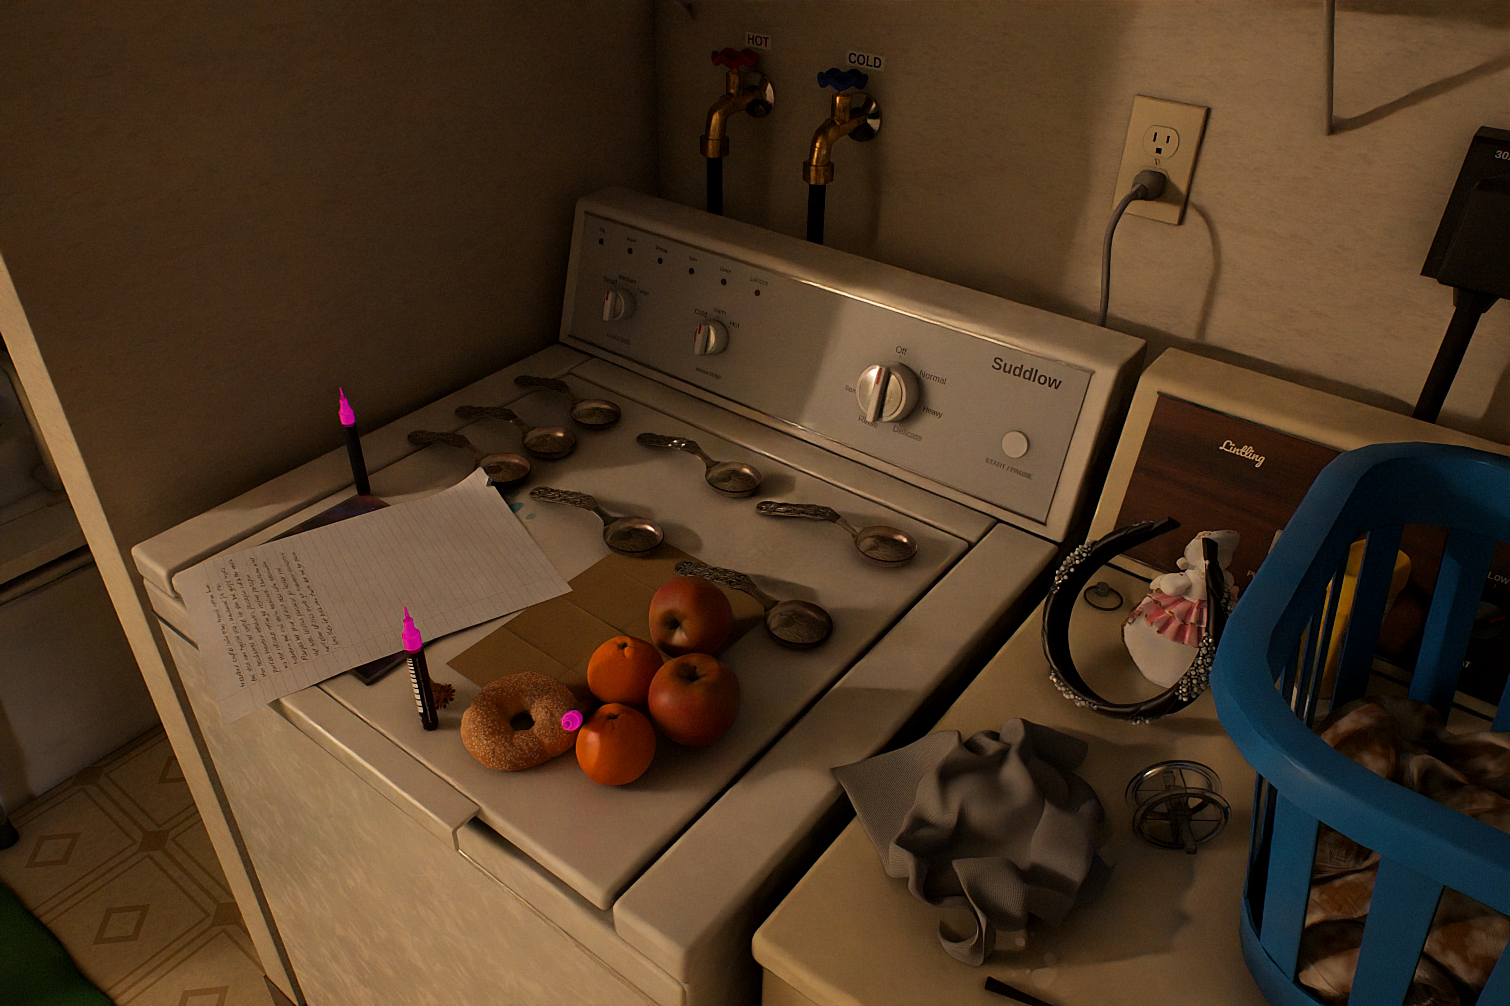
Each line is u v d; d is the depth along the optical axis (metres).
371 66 1.090
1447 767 0.709
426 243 1.221
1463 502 0.715
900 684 0.885
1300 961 0.618
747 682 0.885
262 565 0.996
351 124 1.096
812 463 1.155
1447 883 0.465
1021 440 1.040
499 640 0.921
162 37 0.927
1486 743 0.716
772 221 1.405
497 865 0.804
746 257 1.192
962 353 1.064
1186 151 1.049
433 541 1.029
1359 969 0.571
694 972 0.699
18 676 1.844
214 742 1.142
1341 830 0.487
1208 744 0.836
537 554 1.019
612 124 1.384
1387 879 0.521
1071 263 1.179
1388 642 0.895
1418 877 0.508
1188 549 0.840
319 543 1.024
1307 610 0.632
